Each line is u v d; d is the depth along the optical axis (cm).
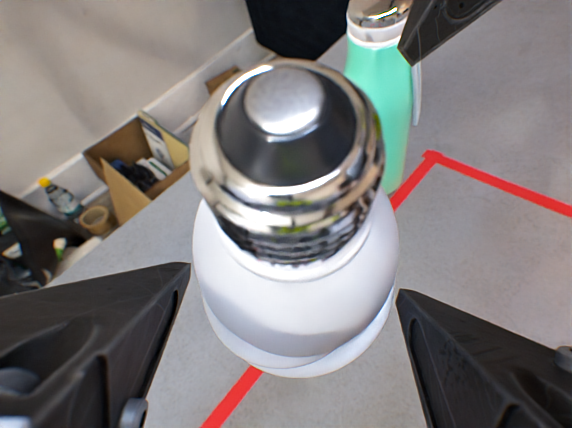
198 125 5.1
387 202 7.6
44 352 5.9
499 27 63.4
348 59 36.4
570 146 48.9
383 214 7.1
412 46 10.1
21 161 135.1
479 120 53.4
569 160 47.8
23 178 138.0
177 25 152.8
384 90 36.1
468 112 54.6
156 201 53.8
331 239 5.2
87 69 136.5
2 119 126.2
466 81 58.0
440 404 8.2
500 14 65.1
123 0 135.5
